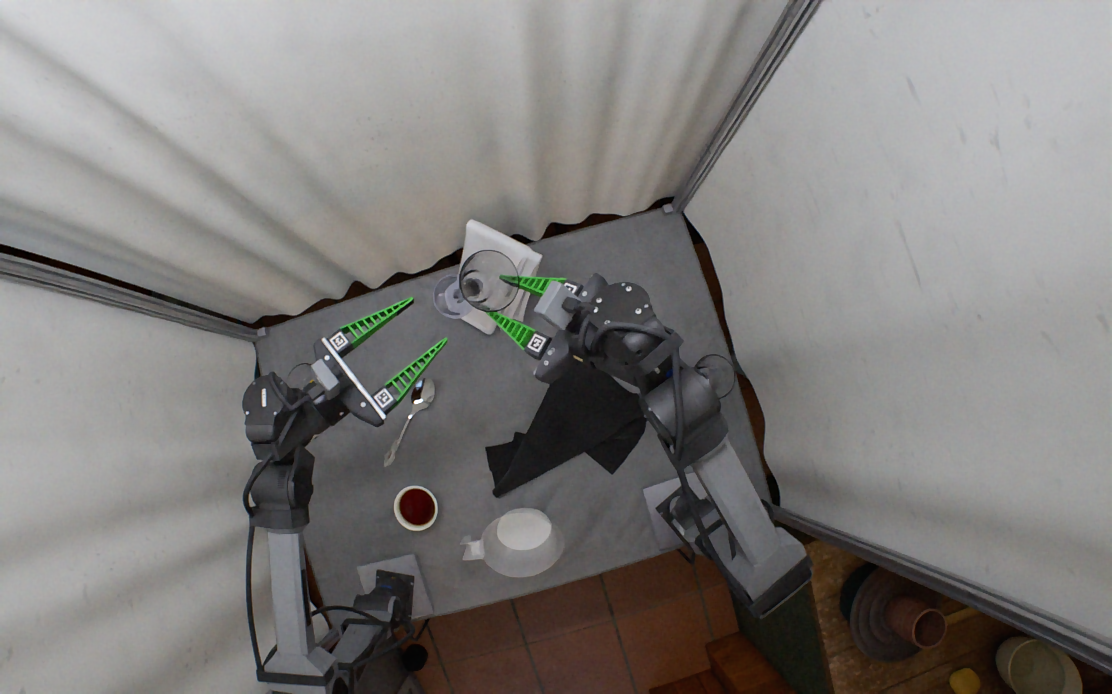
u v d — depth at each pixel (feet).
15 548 1.380
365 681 4.473
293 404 1.724
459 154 2.119
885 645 2.814
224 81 1.201
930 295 1.452
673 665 5.630
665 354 1.459
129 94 1.102
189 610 1.955
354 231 2.552
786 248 2.376
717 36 1.681
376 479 3.242
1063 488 1.123
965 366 1.409
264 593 2.603
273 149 1.632
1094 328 0.988
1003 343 1.230
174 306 2.382
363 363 3.323
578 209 3.176
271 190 1.860
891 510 1.967
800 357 2.499
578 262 3.395
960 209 1.230
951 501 1.538
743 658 5.014
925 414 1.669
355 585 3.163
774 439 3.111
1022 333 1.157
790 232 2.297
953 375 1.476
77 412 1.708
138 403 2.088
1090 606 1.160
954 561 1.595
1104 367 0.998
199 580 2.126
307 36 1.215
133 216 1.629
